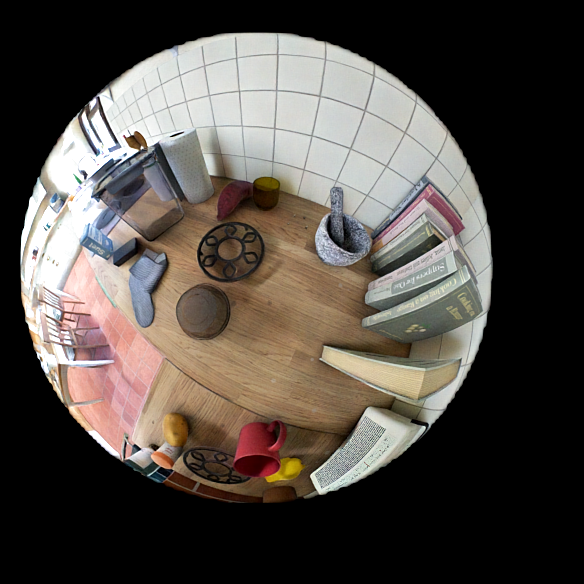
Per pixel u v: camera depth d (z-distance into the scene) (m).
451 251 0.086
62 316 0.638
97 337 0.983
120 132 0.351
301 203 0.420
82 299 1.169
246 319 0.283
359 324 0.266
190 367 0.240
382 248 0.289
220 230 0.380
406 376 0.062
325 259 0.294
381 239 0.299
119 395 0.736
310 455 0.137
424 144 0.094
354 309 0.282
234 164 0.421
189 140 0.250
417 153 0.125
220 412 0.200
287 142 0.287
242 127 0.288
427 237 0.147
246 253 0.324
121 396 0.737
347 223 0.291
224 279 0.298
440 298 0.095
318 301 0.294
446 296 0.086
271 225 0.382
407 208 0.214
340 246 0.294
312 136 0.246
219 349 0.258
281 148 0.309
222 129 0.308
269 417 0.196
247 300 0.300
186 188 0.371
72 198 0.727
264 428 0.171
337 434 0.158
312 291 0.304
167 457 0.089
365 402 0.186
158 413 0.184
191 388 0.221
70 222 1.120
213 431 0.178
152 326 0.274
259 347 0.259
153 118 0.288
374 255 0.318
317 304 0.291
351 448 0.106
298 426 0.182
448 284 0.083
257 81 0.156
